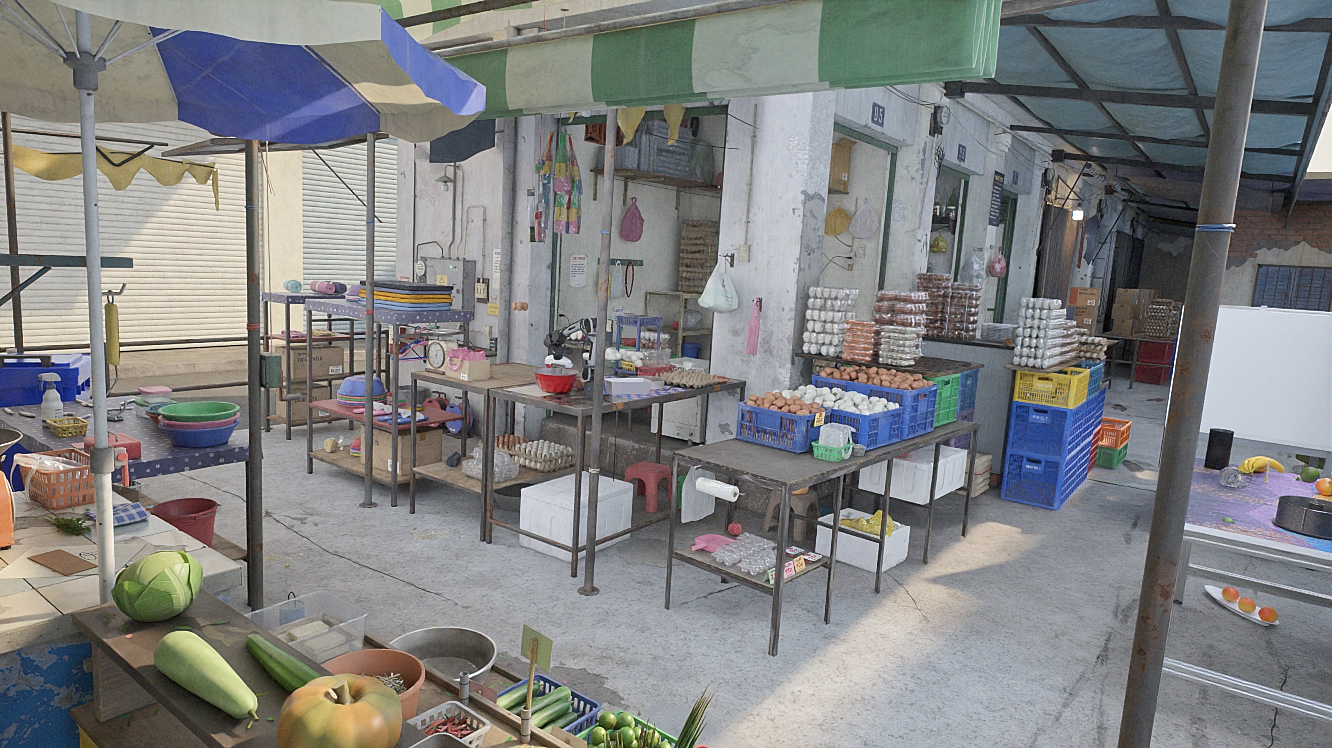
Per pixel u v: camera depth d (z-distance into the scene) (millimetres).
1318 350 4790
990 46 1683
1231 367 5057
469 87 1828
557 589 3992
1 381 4146
